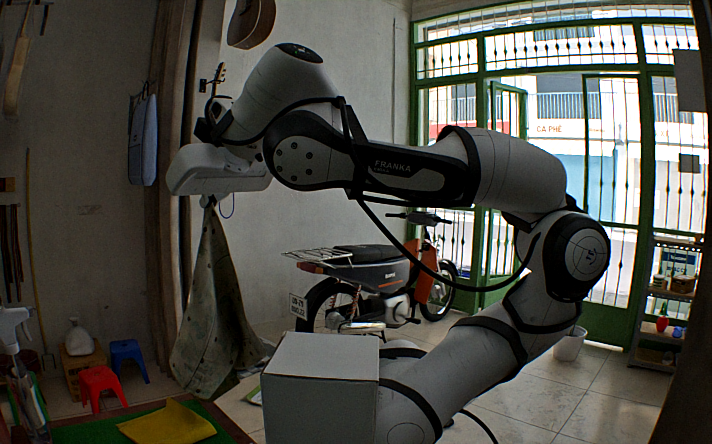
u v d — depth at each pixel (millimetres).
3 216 1705
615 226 2783
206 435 642
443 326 3570
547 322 522
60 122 1965
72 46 1915
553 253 477
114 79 2180
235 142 535
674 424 496
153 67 2228
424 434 475
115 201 2315
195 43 2054
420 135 4216
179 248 2232
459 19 3883
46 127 1900
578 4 2954
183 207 2231
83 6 1893
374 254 2839
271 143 474
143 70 2314
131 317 2451
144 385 2208
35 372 1751
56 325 2052
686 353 484
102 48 2071
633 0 2523
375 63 3796
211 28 2056
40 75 1798
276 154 472
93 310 2248
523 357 520
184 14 1920
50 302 2021
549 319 523
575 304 568
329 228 3626
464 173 489
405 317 3130
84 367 1876
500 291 3907
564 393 2217
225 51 2721
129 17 2153
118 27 2115
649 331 2337
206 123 620
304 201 3405
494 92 3565
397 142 4130
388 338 3295
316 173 481
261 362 2677
